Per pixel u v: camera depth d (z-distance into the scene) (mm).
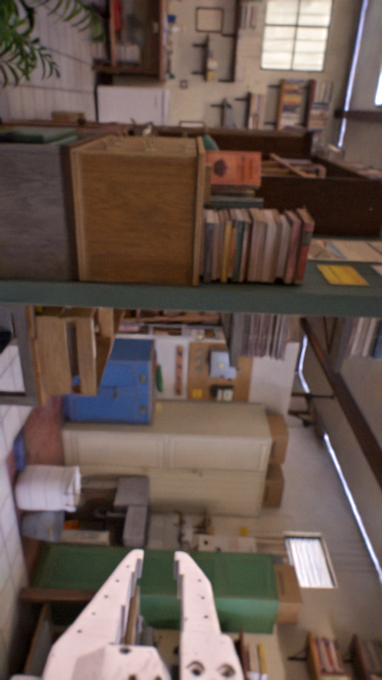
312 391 7083
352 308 1527
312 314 1540
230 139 3069
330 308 1528
